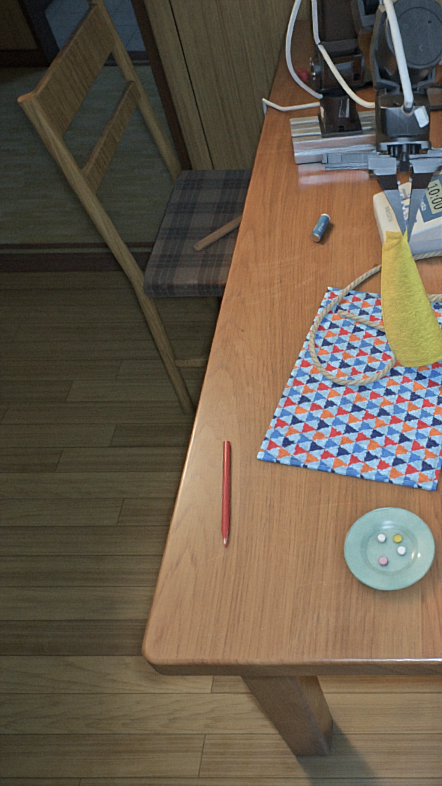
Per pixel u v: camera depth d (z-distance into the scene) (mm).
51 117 1147
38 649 1388
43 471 1657
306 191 1103
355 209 1071
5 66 2959
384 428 800
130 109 1430
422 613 665
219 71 1631
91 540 1539
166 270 1422
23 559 1513
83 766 1253
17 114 2716
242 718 1299
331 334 896
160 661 642
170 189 2378
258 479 764
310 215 1063
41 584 1476
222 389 847
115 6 3344
